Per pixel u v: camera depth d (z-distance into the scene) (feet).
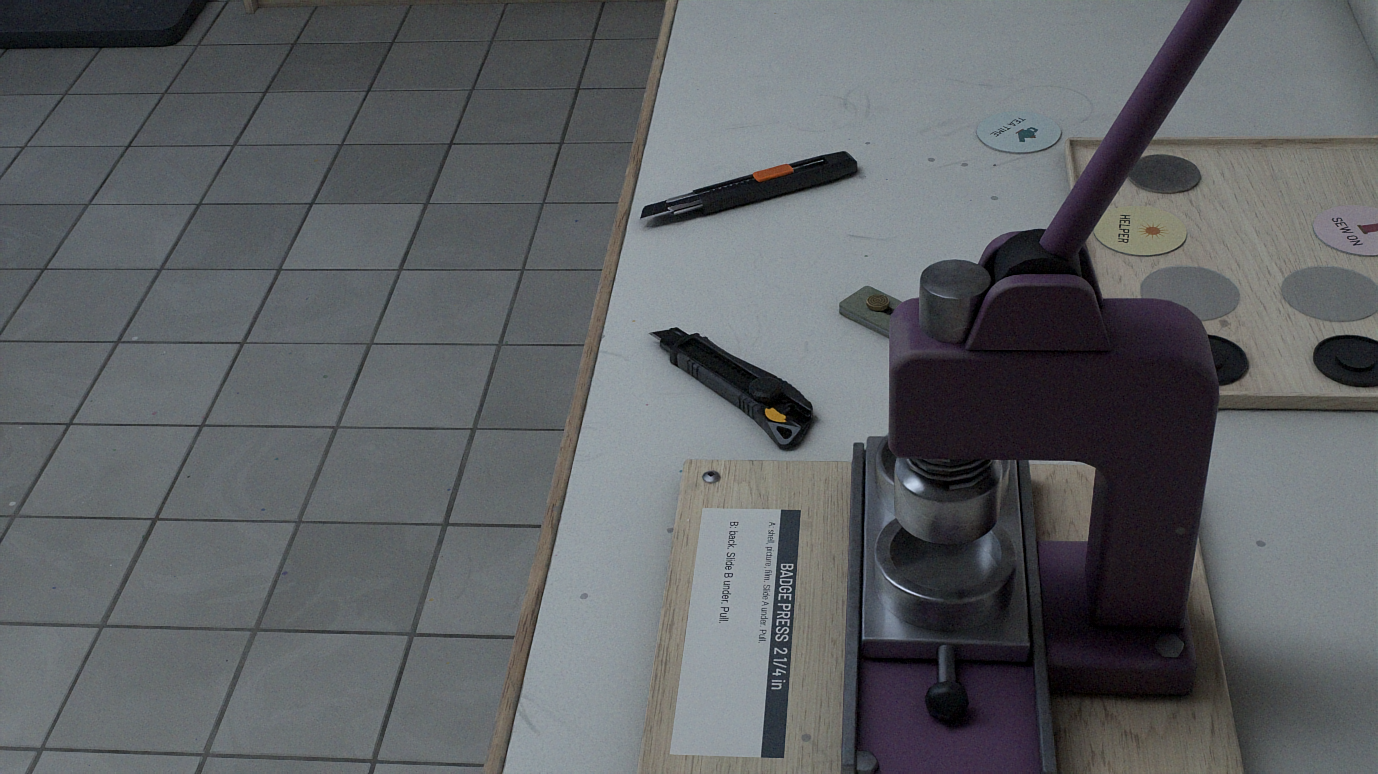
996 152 4.787
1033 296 2.730
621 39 11.317
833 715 3.156
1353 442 3.743
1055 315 2.748
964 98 5.037
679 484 3.776
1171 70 2.526
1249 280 4.208
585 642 3.422
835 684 3.214
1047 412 2.859
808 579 3.436
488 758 3.207
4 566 7.654
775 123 4.993
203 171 10.298
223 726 6.831
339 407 8.403
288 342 8.869
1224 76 5.040
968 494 2.994
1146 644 3.119
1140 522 2.985
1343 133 4.749
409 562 7.507
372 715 6.826
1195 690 3.147
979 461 2.970
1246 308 4.120
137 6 12.148
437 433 8.196
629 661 3.374
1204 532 3.553
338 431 8.256
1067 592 3.234
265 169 10.268
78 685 7.057
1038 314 2.750
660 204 4.618
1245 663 3.268
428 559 7.515
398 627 7.201
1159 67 2.537
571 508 3.737
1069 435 2.884
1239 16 5.329
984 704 3.059
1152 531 2.995
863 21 5.466
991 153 4.785
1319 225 4.365
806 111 5.037
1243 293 4.168
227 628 7.268
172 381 8.660
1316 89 4.947
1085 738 3.076
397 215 9.764
